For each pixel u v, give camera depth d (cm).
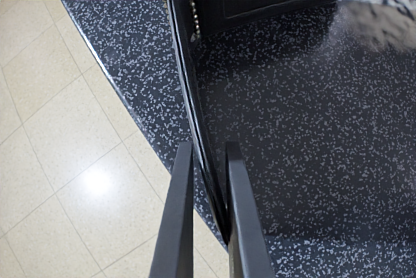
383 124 16.1
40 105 104.1
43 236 93.8
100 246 92.5
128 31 18.1
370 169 15.6
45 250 92.7
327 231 15.0
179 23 10.6
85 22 18.5
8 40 112.2
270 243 15.1
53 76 106.3
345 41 17.3
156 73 17.3
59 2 114.1
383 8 17.7
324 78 16.8
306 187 15.6
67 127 101.6
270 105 16.6
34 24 112.7
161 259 5.1
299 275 14.6
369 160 15.7
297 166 15.9
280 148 16.1
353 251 14.7
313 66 17.0
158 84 17.2
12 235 94.2
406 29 17.3
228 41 17.5
